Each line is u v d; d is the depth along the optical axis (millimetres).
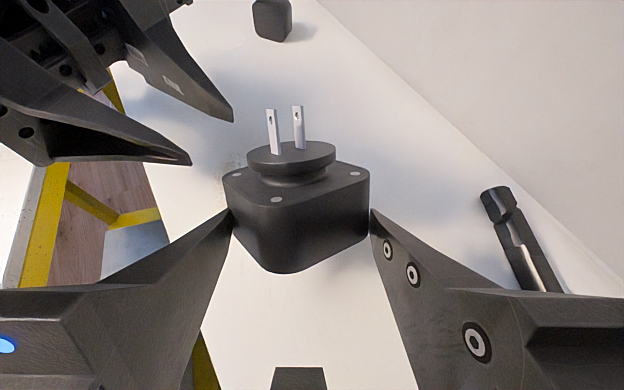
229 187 113
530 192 314
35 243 278
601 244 274
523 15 249
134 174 1320
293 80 400
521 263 254
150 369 72
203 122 357
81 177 1307
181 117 360
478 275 76
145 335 69
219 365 226
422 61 366
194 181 313
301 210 93
